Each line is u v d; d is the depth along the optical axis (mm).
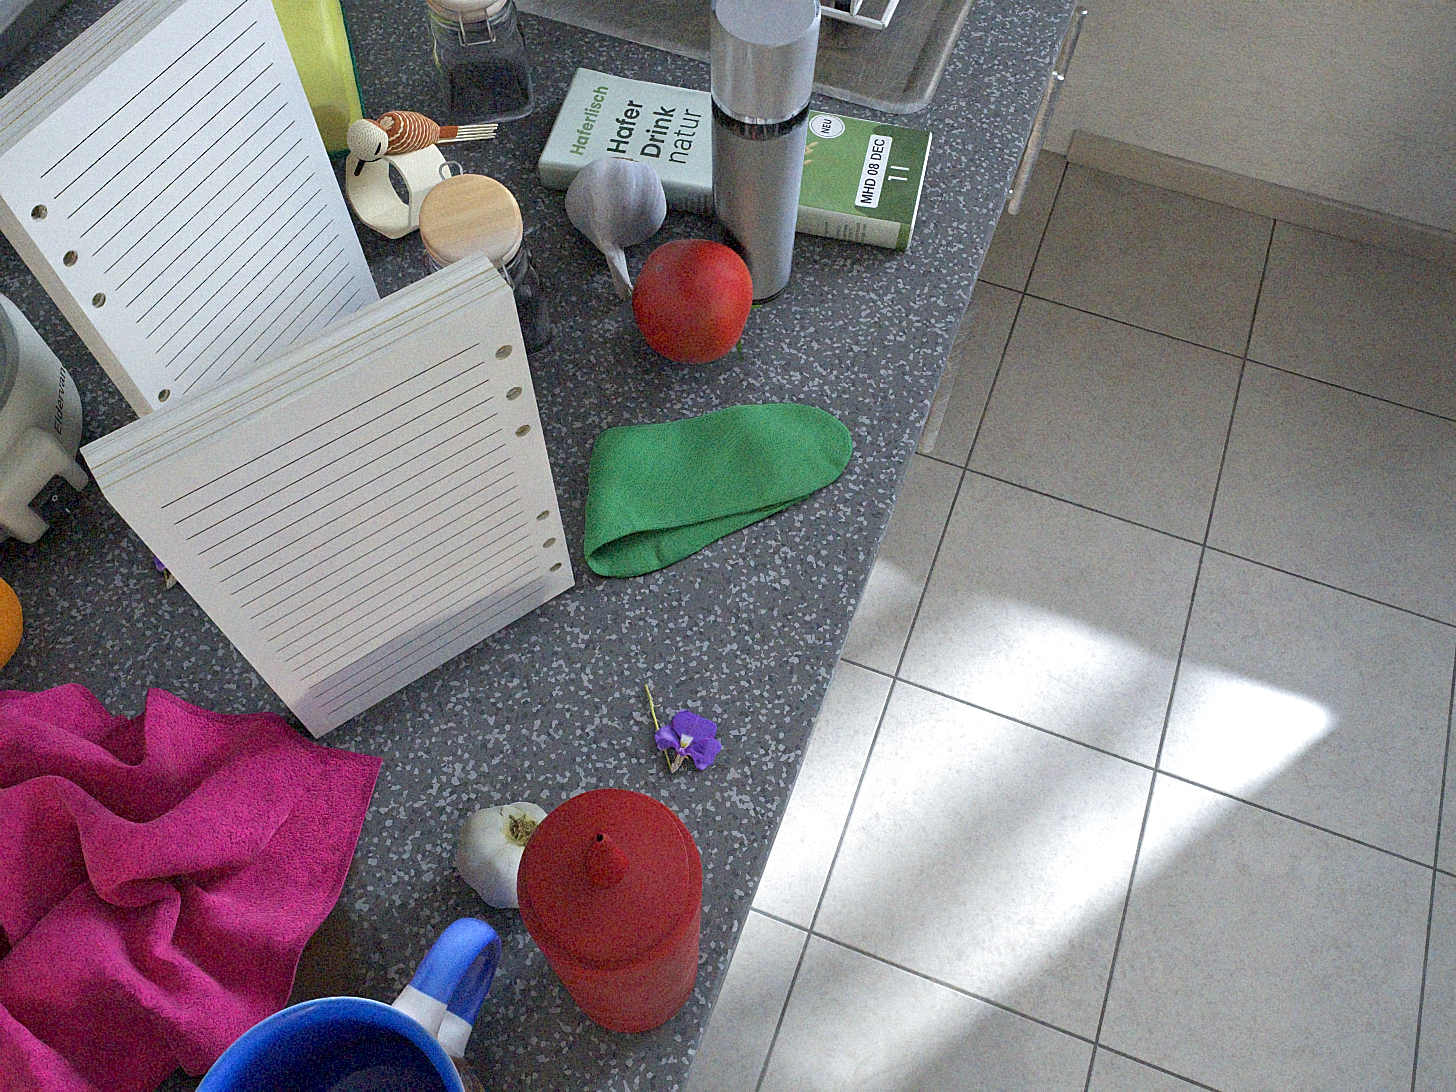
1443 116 1664
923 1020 1333
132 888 487
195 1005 468
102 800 512
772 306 659
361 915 505
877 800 1448
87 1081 465
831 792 1452
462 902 508
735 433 612
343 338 377
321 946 499
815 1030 1326
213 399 366
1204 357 1763
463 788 531
